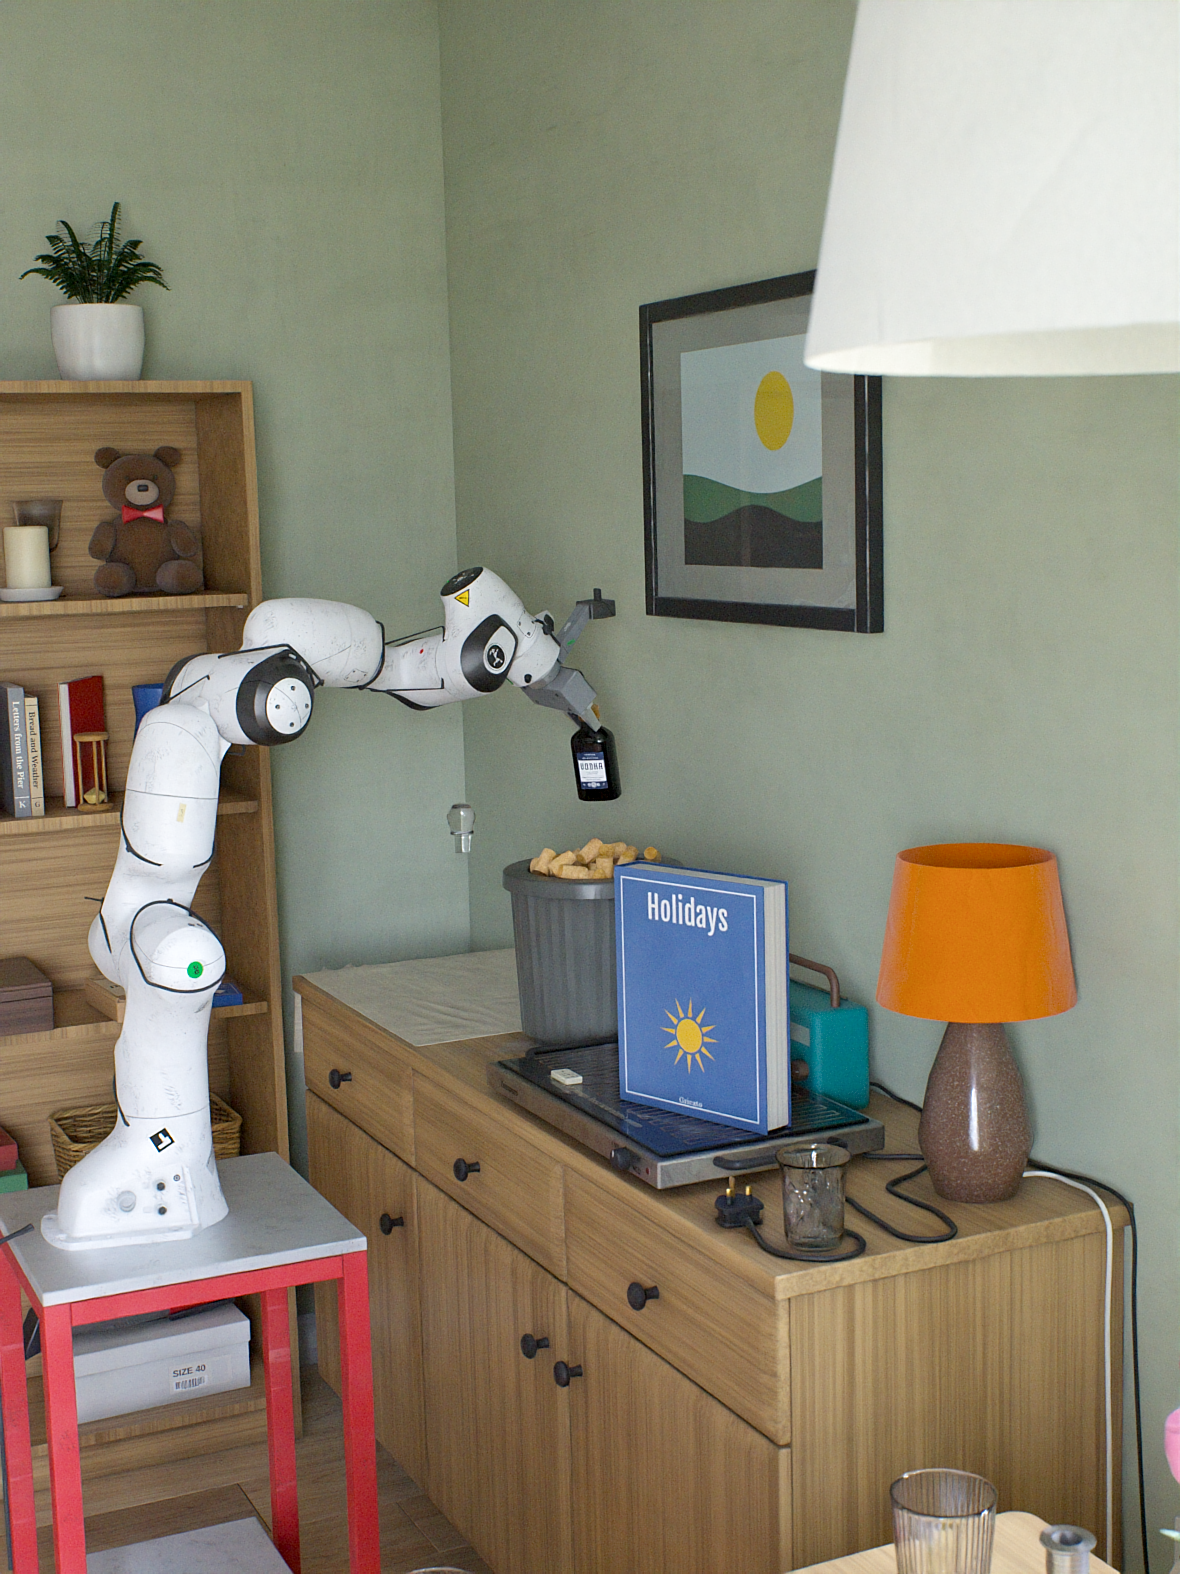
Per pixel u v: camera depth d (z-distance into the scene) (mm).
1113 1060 2346
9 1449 2754
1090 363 1022
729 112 2925
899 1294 2221
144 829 2532
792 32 2763
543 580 3617
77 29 3562
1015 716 2454
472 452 3852
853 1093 2672
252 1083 3722
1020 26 737
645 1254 2416
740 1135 2450
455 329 3876
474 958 3650
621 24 3191
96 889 3715
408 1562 3248
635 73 3164
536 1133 2665
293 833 3886
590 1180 2528
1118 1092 2343
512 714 3787
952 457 2523
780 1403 2174
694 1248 2316
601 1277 2532
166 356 3688
